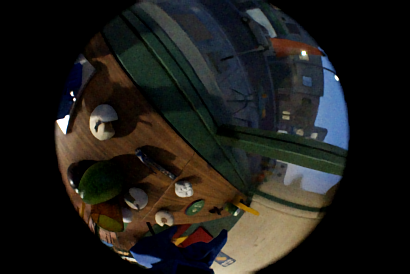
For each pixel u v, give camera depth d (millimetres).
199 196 305
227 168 400
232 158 390
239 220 948
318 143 78
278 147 146
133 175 148
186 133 226
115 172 92
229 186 470
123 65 97
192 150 246
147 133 163
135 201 117
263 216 792
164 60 141
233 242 660
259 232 609
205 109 238
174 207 233
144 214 162
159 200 196
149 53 122
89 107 68
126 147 136
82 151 62
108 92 93
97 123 65
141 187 161
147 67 132
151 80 146
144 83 138
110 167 88
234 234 782
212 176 331
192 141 242
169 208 220
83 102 54
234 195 594
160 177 193
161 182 196
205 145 277
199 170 277
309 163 91
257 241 485
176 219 246
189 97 201
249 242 539
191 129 234
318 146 76
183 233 1083
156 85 156
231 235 787
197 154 261
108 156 110
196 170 269
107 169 80
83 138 64
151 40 103
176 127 205
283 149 137
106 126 90
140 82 133
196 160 262
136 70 119
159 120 175
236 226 887
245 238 637
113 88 98
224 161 369
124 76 106
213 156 312
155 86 155
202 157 301
